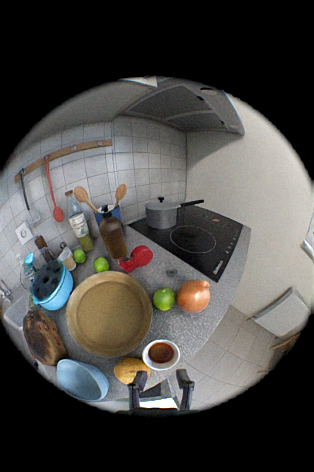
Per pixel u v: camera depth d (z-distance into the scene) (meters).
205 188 0.694
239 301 0.828
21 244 0.206
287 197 0.207
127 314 0.221
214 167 0.542
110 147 0.316
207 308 0.225
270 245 0.445
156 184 0.606
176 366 0.120
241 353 0.419
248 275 0.677
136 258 0.313
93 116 0.125
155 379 0.094
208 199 0.725
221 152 0.429
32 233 0.247
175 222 0.548
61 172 0.241
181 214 0.663
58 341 0.111
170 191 0.716
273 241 0.415
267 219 0.411
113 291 0.272
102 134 0.246
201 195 0.753
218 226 0.538
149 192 0.605
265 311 0.499
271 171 0.227
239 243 0.422
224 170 0.501
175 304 0.246
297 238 0.214
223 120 0.157
